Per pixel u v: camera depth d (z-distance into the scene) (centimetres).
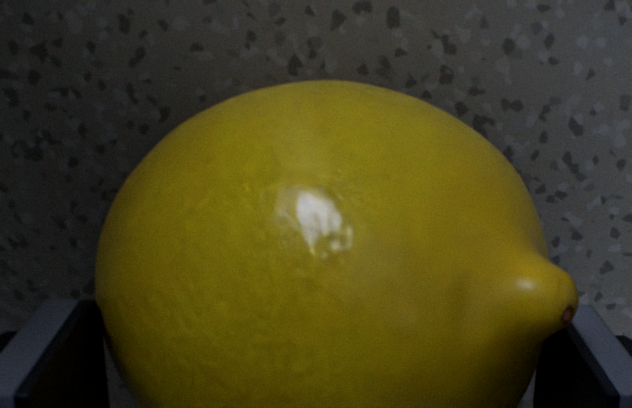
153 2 16.0
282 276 11.6
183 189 12.4
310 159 11.9
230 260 11.8
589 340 13.3
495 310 12.0
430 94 16.6
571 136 16.9
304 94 12.9
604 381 12.0
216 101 16.9
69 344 12.7
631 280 18.4
